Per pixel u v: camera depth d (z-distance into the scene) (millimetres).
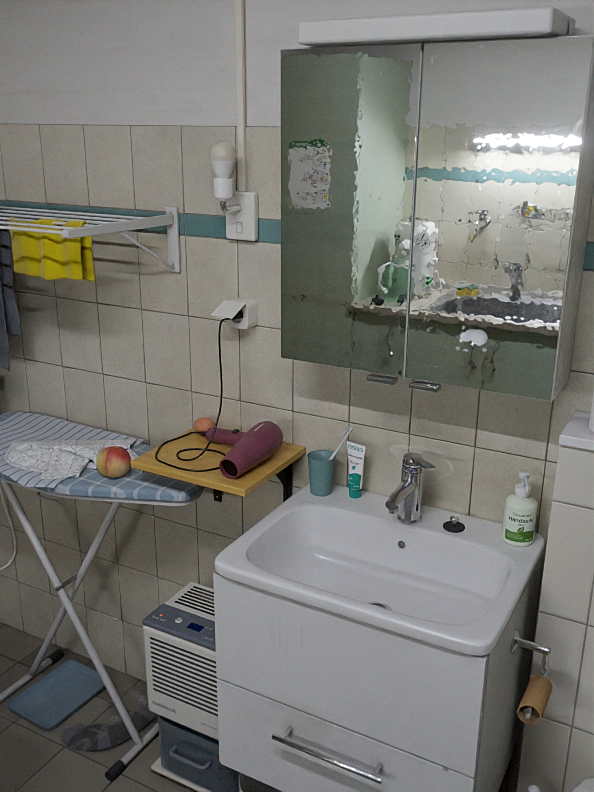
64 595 2214
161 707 2056
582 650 1592
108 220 1897
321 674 1548
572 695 1632
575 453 1482
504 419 1690
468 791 1456
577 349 1574
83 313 2193
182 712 2021
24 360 2368
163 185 1941
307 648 1546
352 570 1810
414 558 1749
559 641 1610
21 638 2735
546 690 1507
